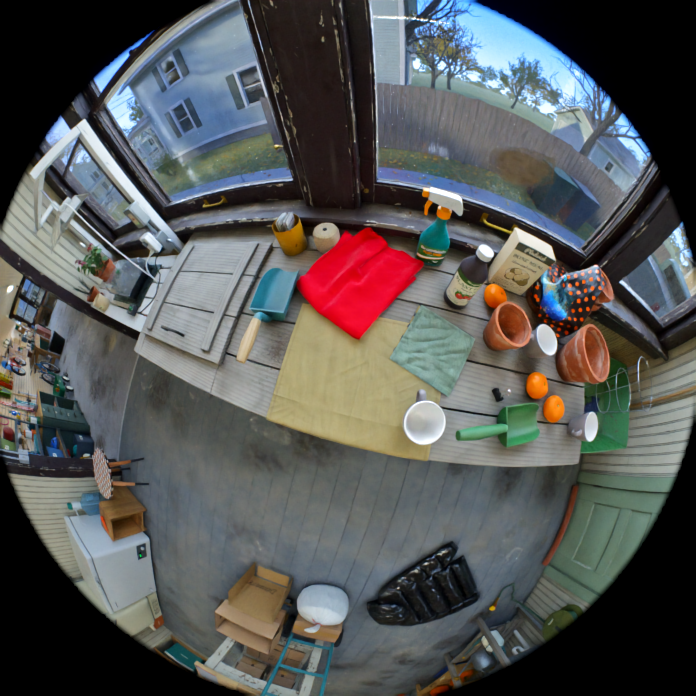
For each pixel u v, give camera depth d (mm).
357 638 567
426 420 406
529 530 764
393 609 635
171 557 871
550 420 345
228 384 490
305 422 442
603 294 258
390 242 583
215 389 489
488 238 493
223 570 876
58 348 1957
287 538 1000
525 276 417
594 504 488
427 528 948
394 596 709
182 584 746
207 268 611
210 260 623
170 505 1080
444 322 484
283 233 510
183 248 712
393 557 897
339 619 544
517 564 657
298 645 439
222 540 987
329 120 309
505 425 332
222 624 405
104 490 705
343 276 529
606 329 502
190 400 1378
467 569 738
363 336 494
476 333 469
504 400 407
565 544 518
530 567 596
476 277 367
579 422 298
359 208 565
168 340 536
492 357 444
